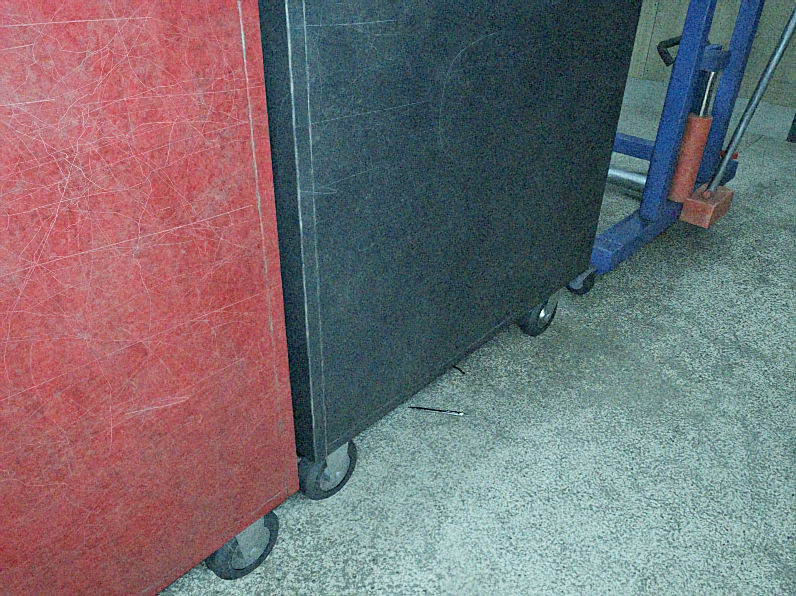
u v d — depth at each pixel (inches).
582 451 52.01
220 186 27.13
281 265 35.12
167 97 23.93
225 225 28.07
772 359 63.11
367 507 46.77
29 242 22.17
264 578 41.76
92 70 21.62
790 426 55.09
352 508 46.66
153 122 23.89
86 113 21.99
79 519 28.09
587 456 51.56
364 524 45.51
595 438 53.30
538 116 45.92
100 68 21.78
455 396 57.32
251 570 41.60
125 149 23.47
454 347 49.36
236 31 25.03
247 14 25.11
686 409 56.61
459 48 36.64
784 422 55.50
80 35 20.94
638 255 80.81
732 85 76.55
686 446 52.77
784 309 70.92
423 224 40.37
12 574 26.59
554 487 48.77
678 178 76.63
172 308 27.61
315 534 44.70
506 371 60.50
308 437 40.61
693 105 74.49
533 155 47.46
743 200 96.49
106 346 25.91
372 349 41.29
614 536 45.17
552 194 52.10
